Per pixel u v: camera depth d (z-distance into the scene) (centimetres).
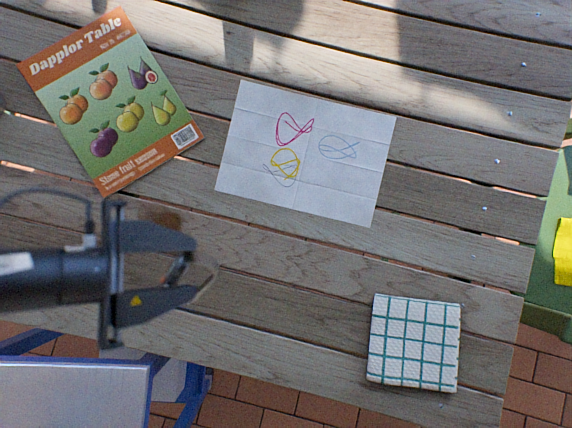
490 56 73.3
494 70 73.1
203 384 124.4
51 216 71.8
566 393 143.7
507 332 71.2
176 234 44.0
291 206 72.0
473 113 72.8
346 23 73.5
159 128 72.0
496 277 71.6
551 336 144.4
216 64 73.1
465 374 70.9
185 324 71.1
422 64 73.2
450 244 71.8
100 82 72.3
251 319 71.1
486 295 71.4
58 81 72.3
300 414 143.0
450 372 69.5
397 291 71.4
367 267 71.6
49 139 72.4
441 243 71.8
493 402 70.7
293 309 71.2
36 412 69.9
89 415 69.9
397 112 73.1
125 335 71.0
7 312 35.7
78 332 71.0
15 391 70.0
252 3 73.6
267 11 73.5
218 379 143.4
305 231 71.8
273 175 72.2
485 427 70.5
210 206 72.0
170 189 72.1
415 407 70.6
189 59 73.8
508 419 143.2
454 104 72.9
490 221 72.0
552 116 72.8
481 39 73.4
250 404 143.1
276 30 73.4
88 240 39.9
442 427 70.5
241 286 71.4
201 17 73.4
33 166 72.2
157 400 111.7
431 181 72.3
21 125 72.5
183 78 73.0
